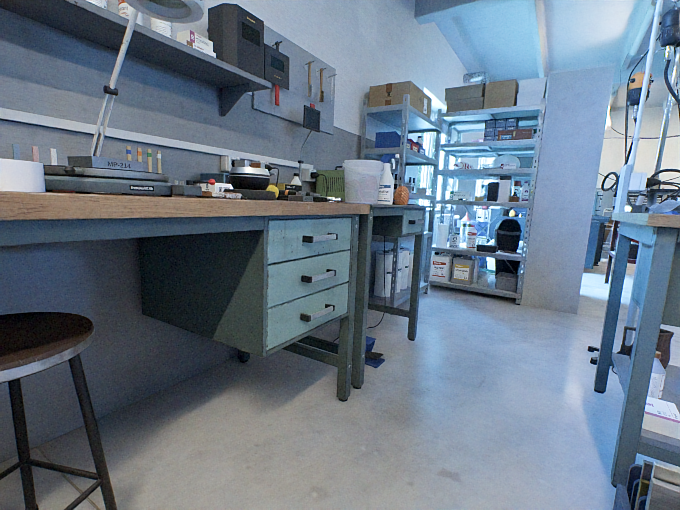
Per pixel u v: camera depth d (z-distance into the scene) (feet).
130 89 4.260
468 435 4.392
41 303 3.761
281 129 6.546
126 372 4.617
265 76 5.819
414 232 6.649
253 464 3.762
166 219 2.393
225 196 3.046
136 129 4.370
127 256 4.454
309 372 5.802
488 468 3.856
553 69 17.391
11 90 3.373
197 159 5.134
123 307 4.486
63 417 4.064
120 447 3.931
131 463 3.708
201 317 3.820
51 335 2.381
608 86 8.839
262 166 3.767
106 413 4.464
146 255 4.253
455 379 5.787
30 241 1.792
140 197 2.134
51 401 3.945
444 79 14.166
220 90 5.319
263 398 4.997
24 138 3.491
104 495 2.807
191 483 3.483
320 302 4.132
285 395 5.096
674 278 3.349
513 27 13.439
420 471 3.767
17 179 1.823
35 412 3.832
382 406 4.929
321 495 3.407
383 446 4.125
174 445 3.995
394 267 8.791
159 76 4.535
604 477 3.809
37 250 3.679
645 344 3.397
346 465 3.804
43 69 3.555
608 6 12.001
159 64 4.466
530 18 11.913
